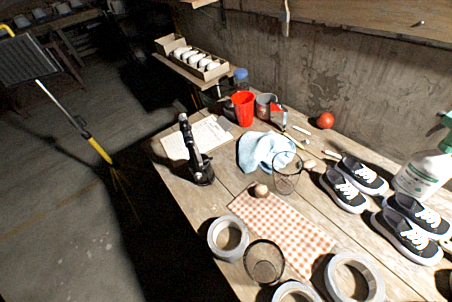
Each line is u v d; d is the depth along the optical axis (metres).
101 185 1.911
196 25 1.259
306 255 0.514
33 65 0.883
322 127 0.787
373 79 0.597
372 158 0.682
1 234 1.703
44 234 1.643
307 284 0.475
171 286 1.253
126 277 1.328
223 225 0.586
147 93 2.999
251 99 0.842
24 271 1.455
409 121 0.578
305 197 0.625
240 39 0.992
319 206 0.599
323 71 0.718
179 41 1.359
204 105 1.843
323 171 0.678
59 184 2.005
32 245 1.590
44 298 1.311
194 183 0.727
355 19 0.537
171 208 1.630
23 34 0.804
